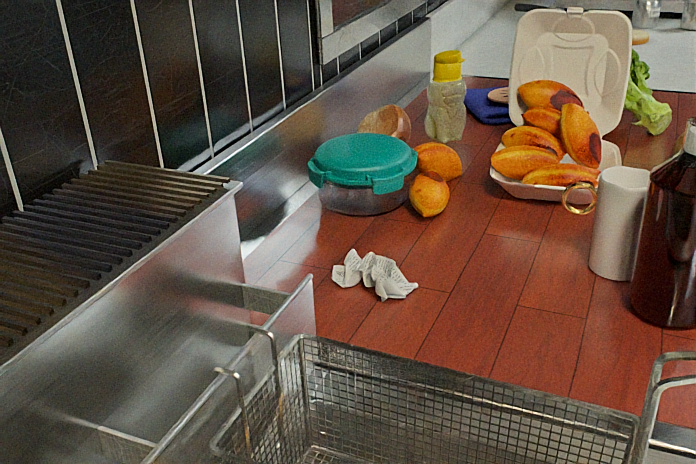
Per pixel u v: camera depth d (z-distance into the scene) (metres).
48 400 0.498
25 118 0.652
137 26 0.773
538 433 0.655
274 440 0.639
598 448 0.636
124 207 0.621
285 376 0.670
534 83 1.172
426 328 0.803
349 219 1.047
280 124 1.057
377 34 1.420
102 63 0.732
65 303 0.498
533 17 1.166
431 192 1.015
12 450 0.474
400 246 0.970
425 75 1.680
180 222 0.609
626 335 0.777
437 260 0.933
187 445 0.529
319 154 1.047
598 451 0.580
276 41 1.054
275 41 1.051
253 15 0.984
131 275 0.560
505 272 0.900
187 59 0.862
